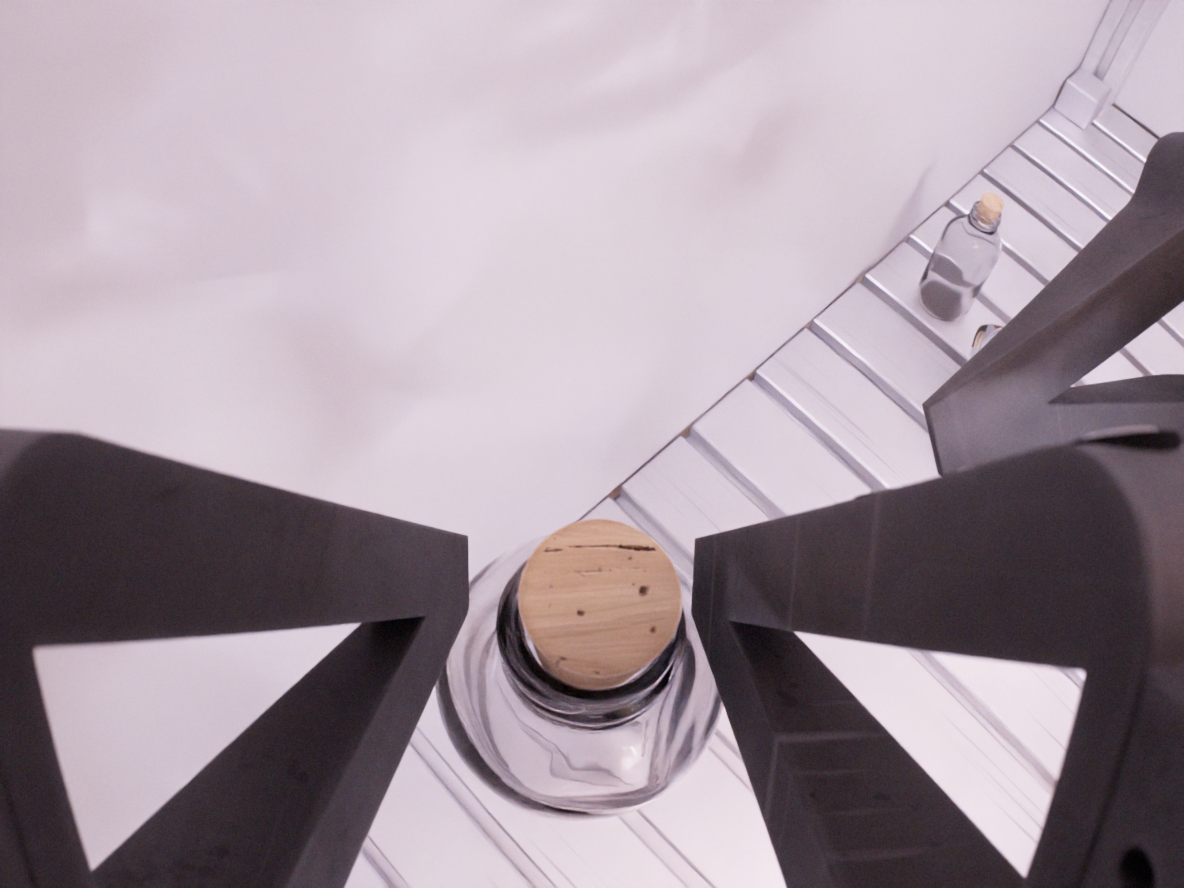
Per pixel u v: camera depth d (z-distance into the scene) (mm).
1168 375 114
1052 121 606
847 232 443
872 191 425
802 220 381
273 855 54
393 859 375
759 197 329
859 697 406
